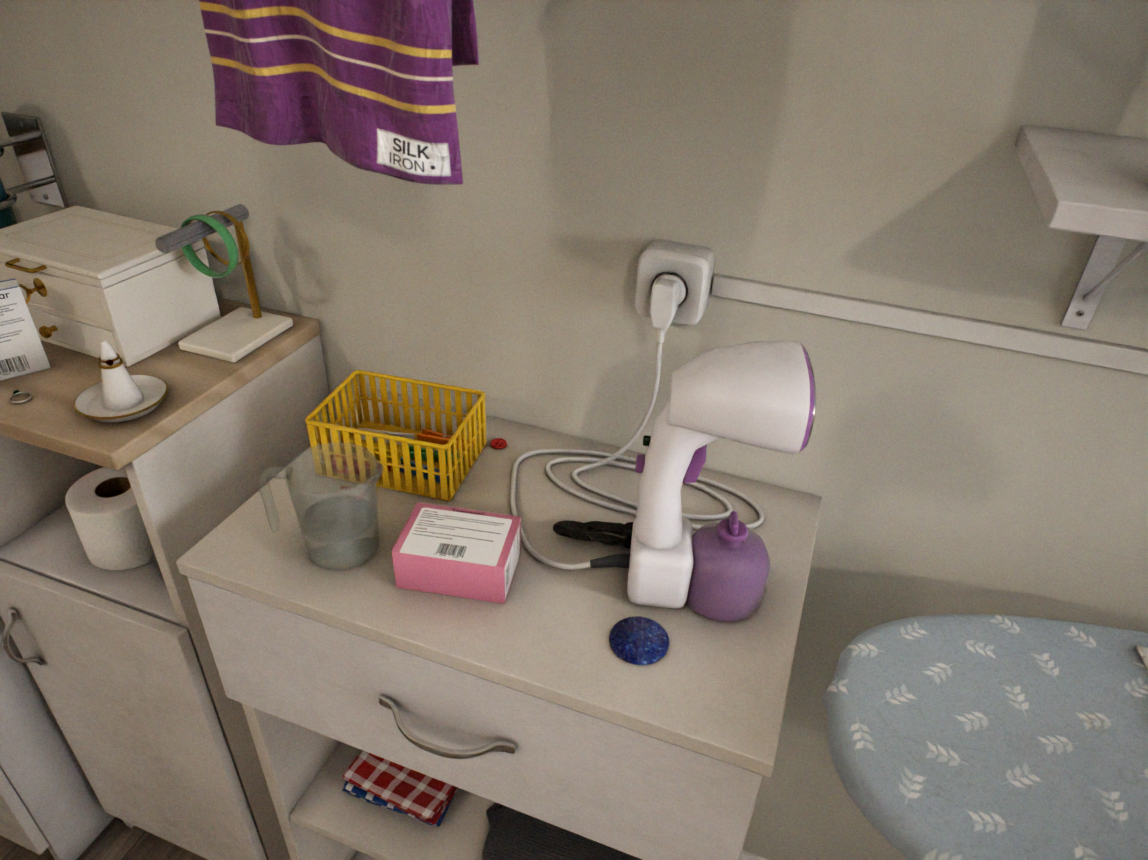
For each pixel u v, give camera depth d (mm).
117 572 1042
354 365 1105
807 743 1177
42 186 1129
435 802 1088
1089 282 717
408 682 773
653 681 704
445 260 961
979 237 737
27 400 875
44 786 1292
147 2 922
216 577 794
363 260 1005
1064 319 741
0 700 1178
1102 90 647
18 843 1327
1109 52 633
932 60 678
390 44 541
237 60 591
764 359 640
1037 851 548
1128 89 641
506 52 804
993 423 824
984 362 795
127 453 820
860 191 753
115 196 1100
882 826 574
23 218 1191
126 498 1017
